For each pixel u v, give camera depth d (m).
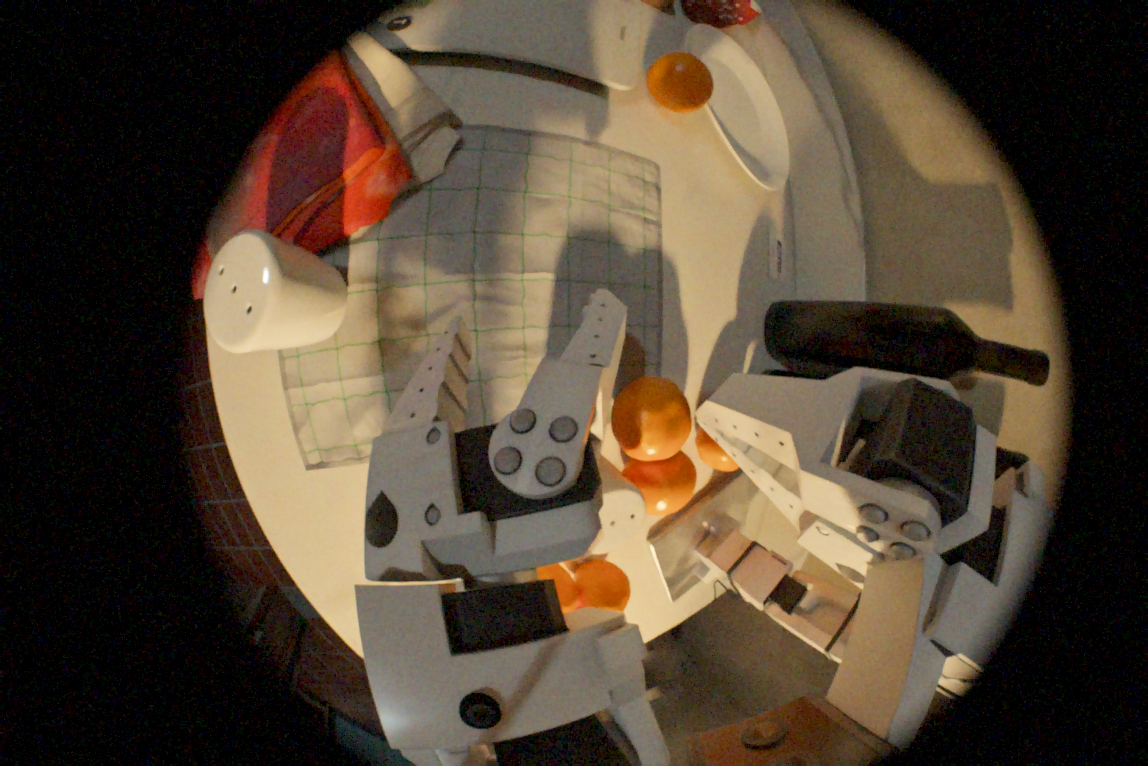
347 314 0.101
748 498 0.354
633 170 0.167
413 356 0.128
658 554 0.260
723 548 0.254
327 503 0.106
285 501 0.086
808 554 0.332
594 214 0.162
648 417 0.160
